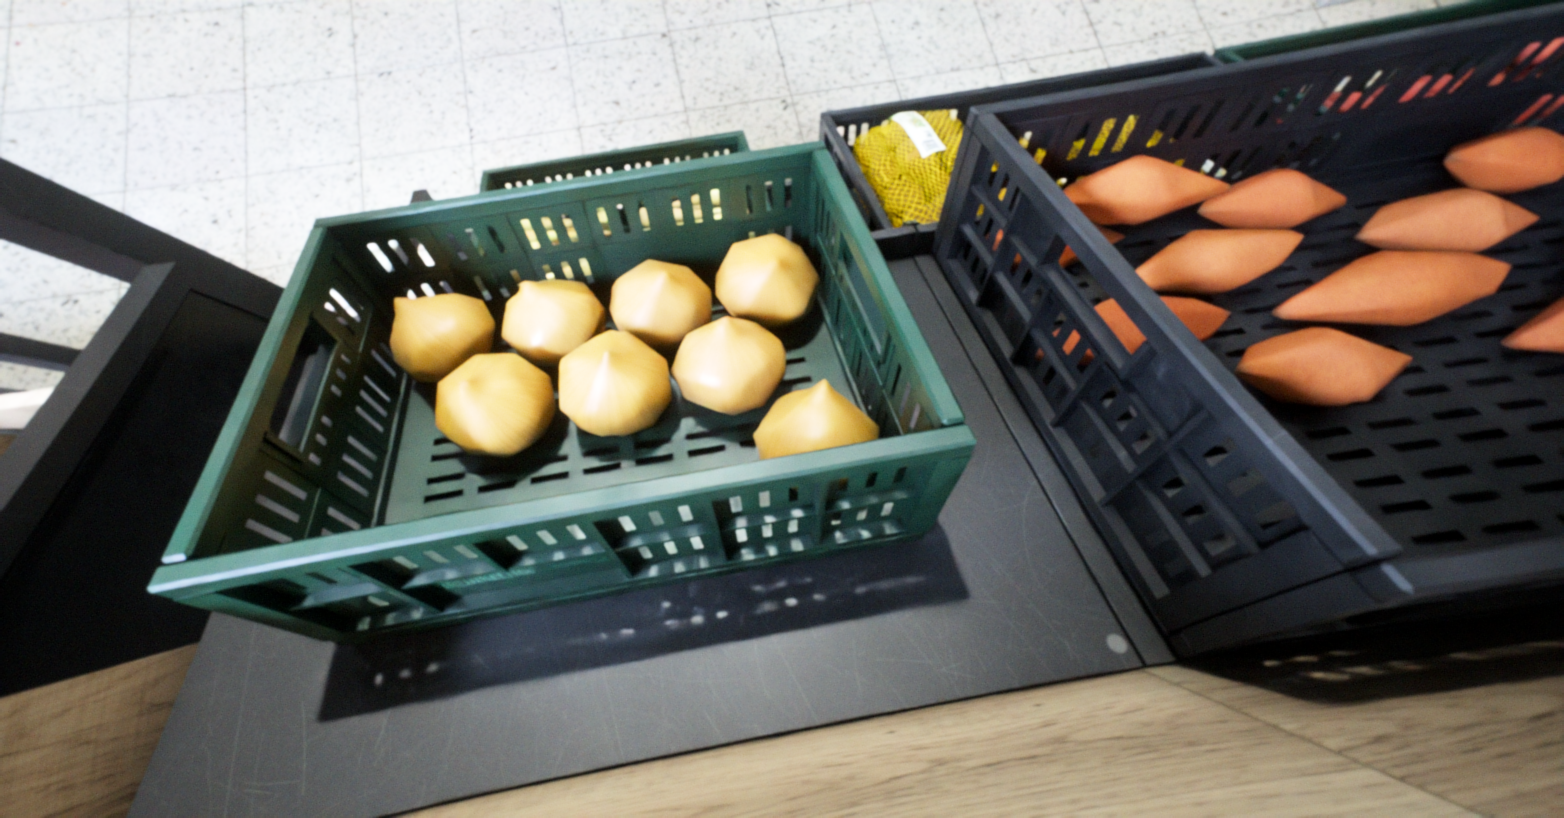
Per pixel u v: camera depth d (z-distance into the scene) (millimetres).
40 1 1774
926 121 843
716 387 439
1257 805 232
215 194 1616
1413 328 510
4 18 1758
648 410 447
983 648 380
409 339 475
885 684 371
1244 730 286
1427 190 595
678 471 462
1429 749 254
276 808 358
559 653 397
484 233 488
